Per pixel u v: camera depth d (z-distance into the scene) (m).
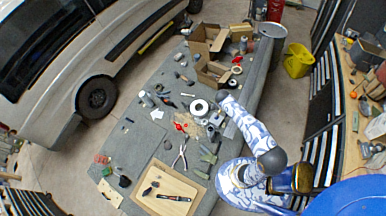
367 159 0.603
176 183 0.988
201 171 1.013
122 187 1.008
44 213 1.253
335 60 1.199
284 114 1.869
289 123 1.791
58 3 1.949
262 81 1.280
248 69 1.376
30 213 1.039
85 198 1.803
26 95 1.151
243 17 3.257
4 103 0.927
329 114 1.124
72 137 2.452
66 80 1.585
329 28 1.465
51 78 1.385
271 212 0.439
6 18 0.685
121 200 0.990
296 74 1.998
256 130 0.401
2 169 2.350
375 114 0.701
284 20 2.968
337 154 0.800
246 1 3.753
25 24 1.595
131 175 1.090
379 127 0.548
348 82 0.913
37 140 1.408
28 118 1.227
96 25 1.649
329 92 1.235
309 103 1.776
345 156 0.686
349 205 0.133
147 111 1.366
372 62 0.761
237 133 1.096
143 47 2.649
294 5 3.340
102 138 2.285
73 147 2.327
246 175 0.558
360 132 0.704
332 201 0.163
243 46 1.378
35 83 1.217
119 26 1.974
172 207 0.907
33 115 1.280
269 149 0.367
